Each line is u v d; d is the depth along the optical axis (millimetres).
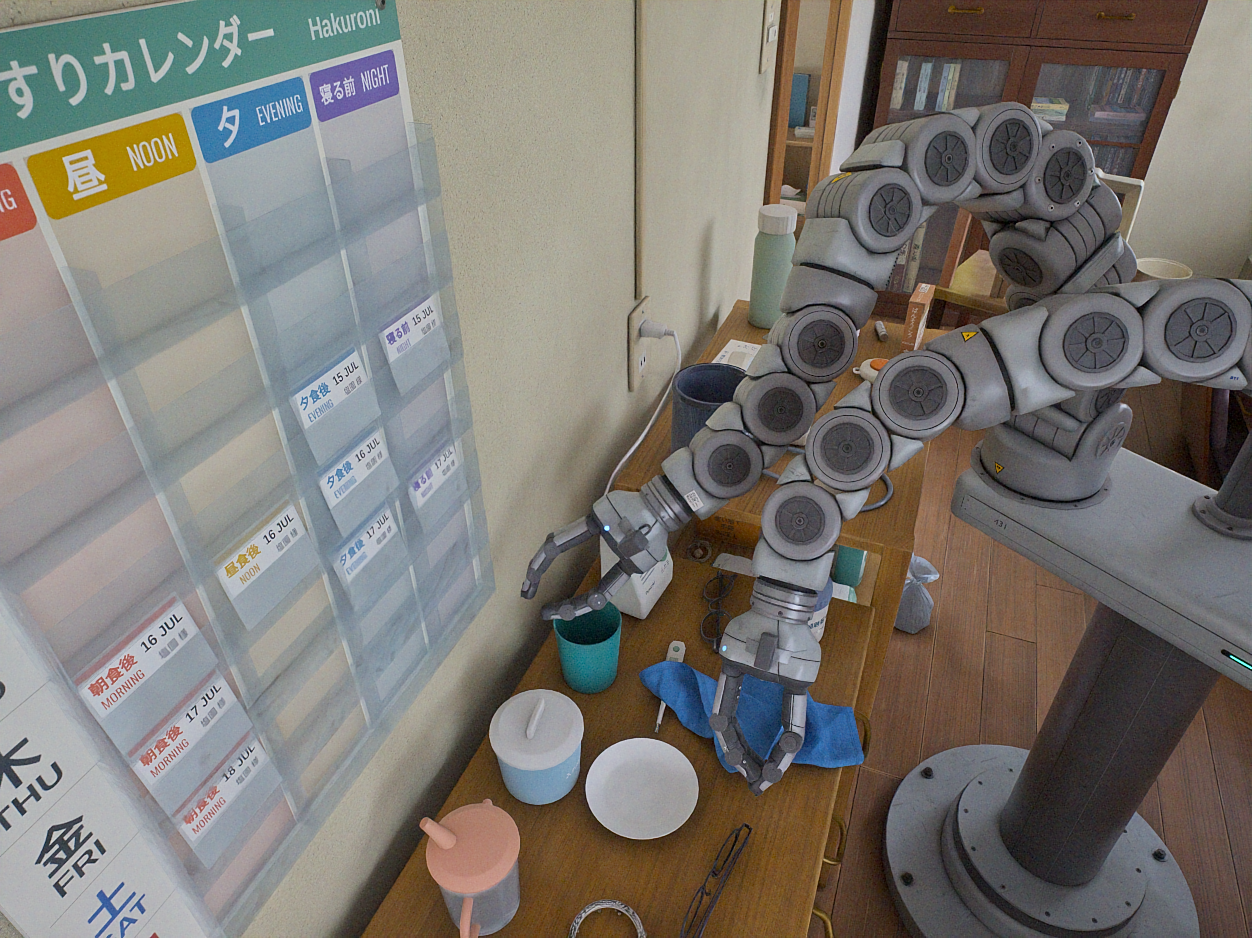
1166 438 2788
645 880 818
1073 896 1418
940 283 2565
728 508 1152
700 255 1493
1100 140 2916
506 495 948
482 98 730
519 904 800
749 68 1536
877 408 727
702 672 1028
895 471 1217
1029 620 2125
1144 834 1607
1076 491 1112
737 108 1517
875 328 1581
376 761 801
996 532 1167
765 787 774
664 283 1331
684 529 1670
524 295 885
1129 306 671
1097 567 1059
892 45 2984
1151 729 1180
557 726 863
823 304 834
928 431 714
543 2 793
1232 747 1817
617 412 1249
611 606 997
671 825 848
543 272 915
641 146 1086
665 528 876
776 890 809
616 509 871
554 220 914
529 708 881
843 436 731
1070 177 854
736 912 793
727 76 1415
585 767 921
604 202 1033
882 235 810
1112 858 1472
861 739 1307
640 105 1056
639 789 890
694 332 1567
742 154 1621
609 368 1176
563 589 1191
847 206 805
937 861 1567
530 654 1124
